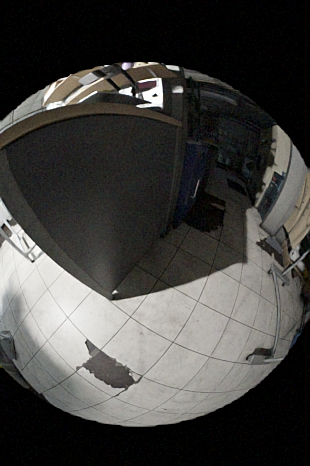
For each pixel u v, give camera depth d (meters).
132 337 0.559
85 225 0.273
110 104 0.100
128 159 0.265
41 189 0.137
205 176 1.312
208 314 0.604
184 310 0.647
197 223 1.129
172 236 1.023
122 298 0.721
